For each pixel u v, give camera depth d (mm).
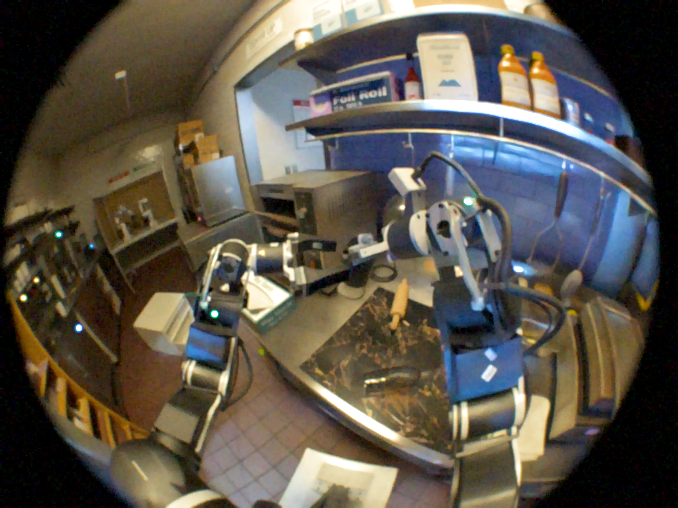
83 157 1175
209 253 291
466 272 127
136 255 2617
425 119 532
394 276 733
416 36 333
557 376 201
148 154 2306
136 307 1884
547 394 192
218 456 635
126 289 2276
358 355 462
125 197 2168
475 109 303
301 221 572
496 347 116
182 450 92
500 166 511
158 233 2924
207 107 1735
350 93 527
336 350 483
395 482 511
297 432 866
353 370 426
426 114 438
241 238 1887
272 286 656
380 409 328
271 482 541
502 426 87
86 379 389
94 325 874
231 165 1626
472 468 67
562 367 199
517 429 83
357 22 333
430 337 473
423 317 540
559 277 407
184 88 1826
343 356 465
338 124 705
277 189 634
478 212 142
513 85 210
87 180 1411
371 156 867
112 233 2003
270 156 1796
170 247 3194
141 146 2131
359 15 310
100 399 409
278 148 1833
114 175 1877
